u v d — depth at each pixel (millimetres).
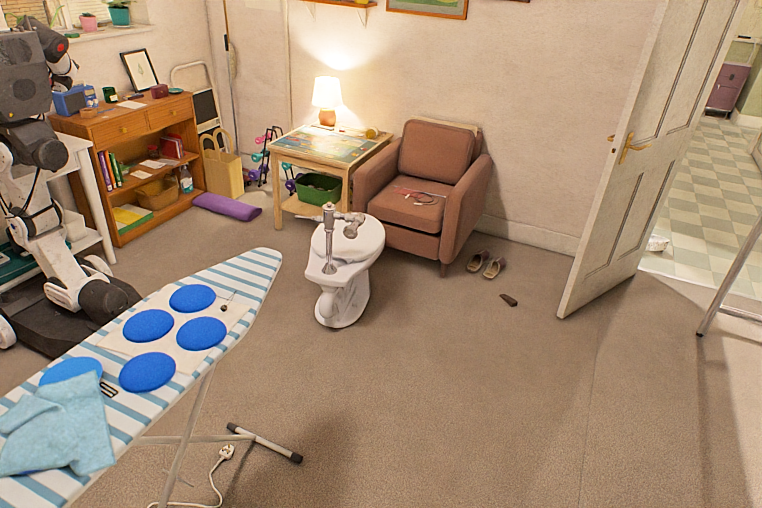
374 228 2678
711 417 2241
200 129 3894
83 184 2670
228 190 3689
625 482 1943
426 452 2004
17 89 1757
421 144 3096
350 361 2402
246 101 3877
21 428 1000
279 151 3056
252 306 1390
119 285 2522
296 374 2313
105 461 969
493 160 3266
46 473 943
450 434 2083
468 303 2839
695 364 2525
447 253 2856
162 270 2934
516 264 3212
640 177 2522
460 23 2945
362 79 3379
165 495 1381
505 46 2902
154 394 1114
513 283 3031
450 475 1924
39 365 2268
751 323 2836
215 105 3889
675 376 2445
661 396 2330
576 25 2701
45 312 2321
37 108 1850
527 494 1876
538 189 3232
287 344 2475
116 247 3105
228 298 1413
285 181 4055
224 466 1901
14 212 2090
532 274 3125
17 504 891
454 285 2978
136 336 1243
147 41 3237
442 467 1951
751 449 2108
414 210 2856
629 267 3059
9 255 2631
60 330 2227
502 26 2857
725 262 3384
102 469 975
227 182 3654
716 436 2154
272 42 3532
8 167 1934
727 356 2590
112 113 2844
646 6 2532
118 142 2878
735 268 2462
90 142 2572
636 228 2850
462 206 2709
